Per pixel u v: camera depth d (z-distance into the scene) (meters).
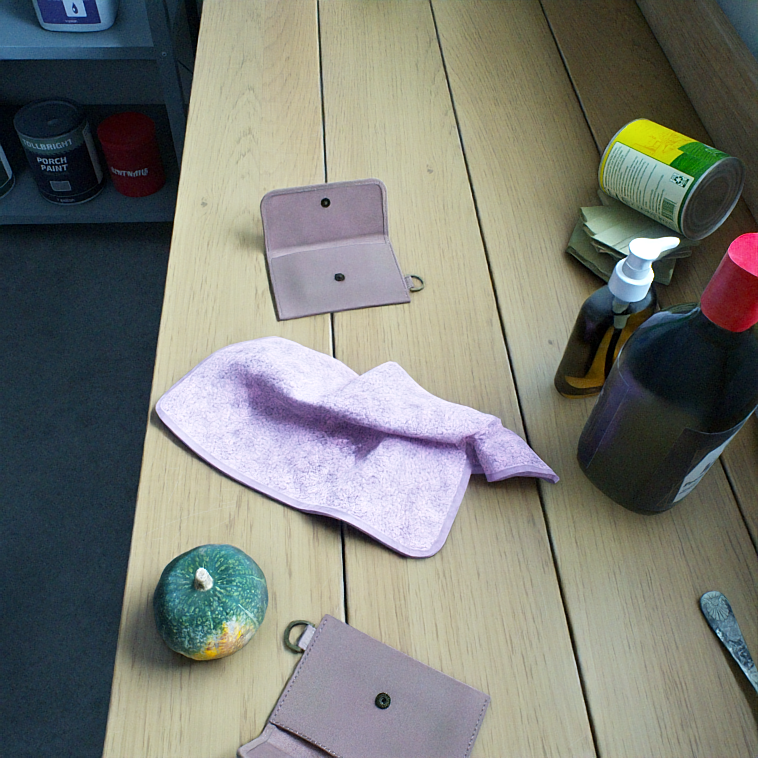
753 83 0.766
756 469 0.594
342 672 0.479
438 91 0.888
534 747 0.466
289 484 0.563
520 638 0.506
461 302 0.687
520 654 0.499
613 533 0.555
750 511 0.571
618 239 0.683
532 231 0.749
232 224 0.736
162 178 1.870
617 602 0.524
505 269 0.715
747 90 0.776
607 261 0.704
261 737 0.457
